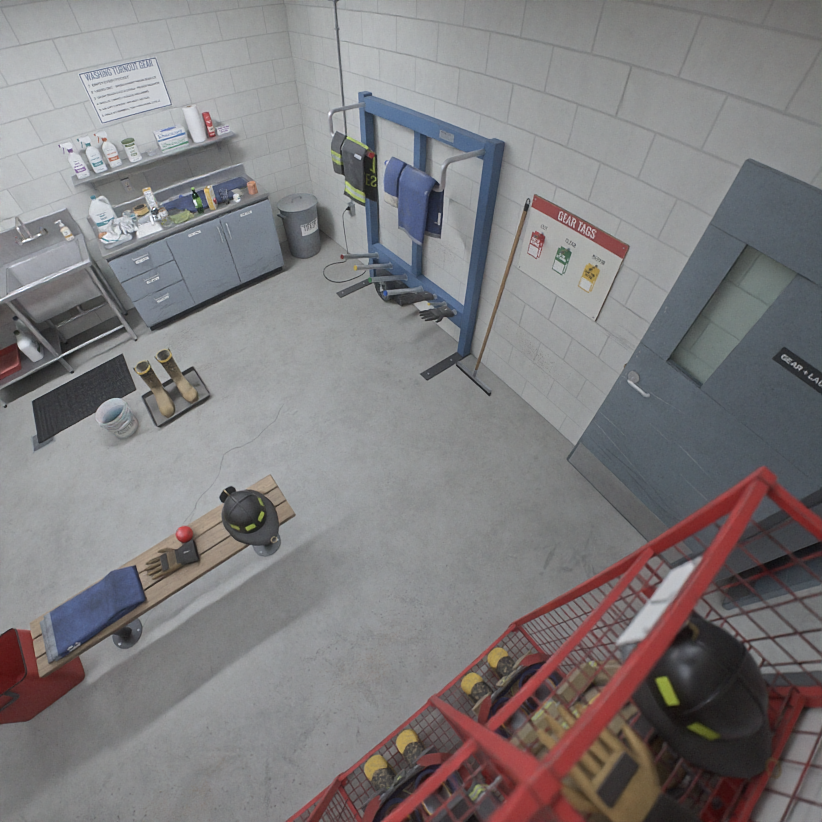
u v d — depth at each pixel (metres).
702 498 1.929
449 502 2.633
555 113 1.725
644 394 1.908
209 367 3.311
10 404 3.049
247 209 3.359
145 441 2.861
